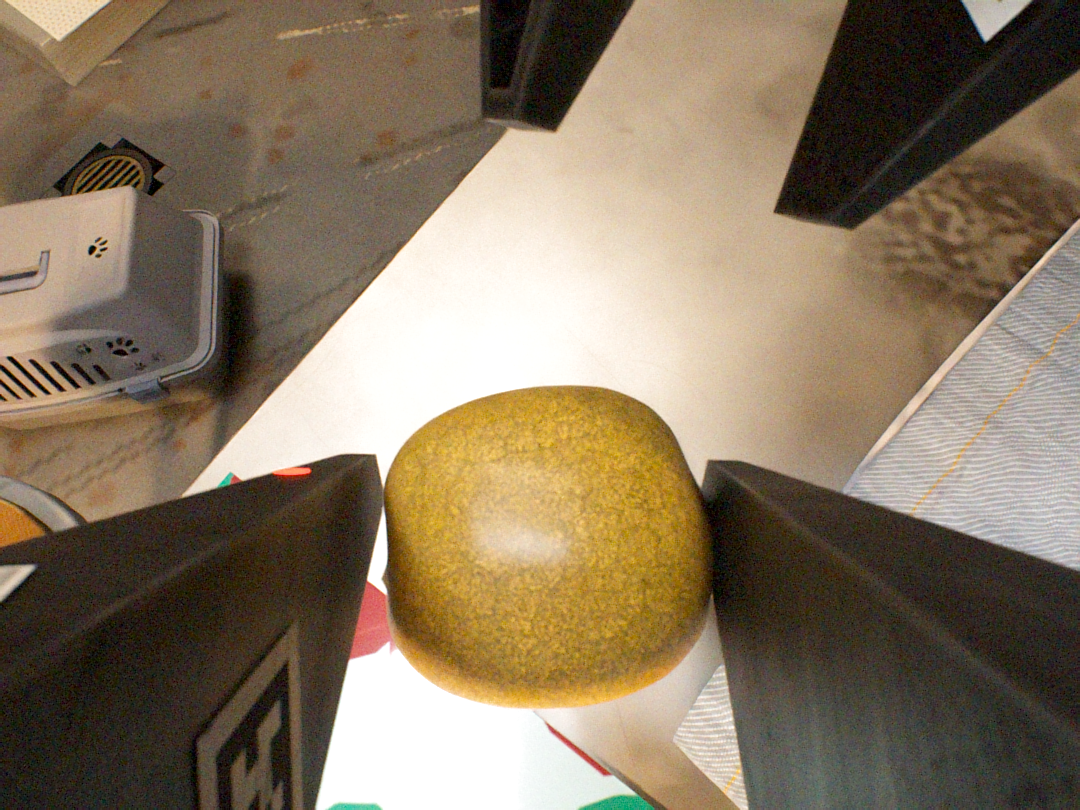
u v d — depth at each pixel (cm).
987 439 26.7
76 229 112.5
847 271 30.0
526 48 7.7
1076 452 26.3
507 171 33.4
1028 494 25.9
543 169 33.3
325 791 24.7
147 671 5.2
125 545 6.3
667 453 10.7
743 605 9.5
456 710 25.2
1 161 158.9
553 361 29.8
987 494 26.0
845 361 28.6
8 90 166.5
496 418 10.8
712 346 29.4
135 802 5.1
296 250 143.4
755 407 28.3
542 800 24.0
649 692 25.0
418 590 10.3
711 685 22.6
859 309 29.4
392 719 25.3
